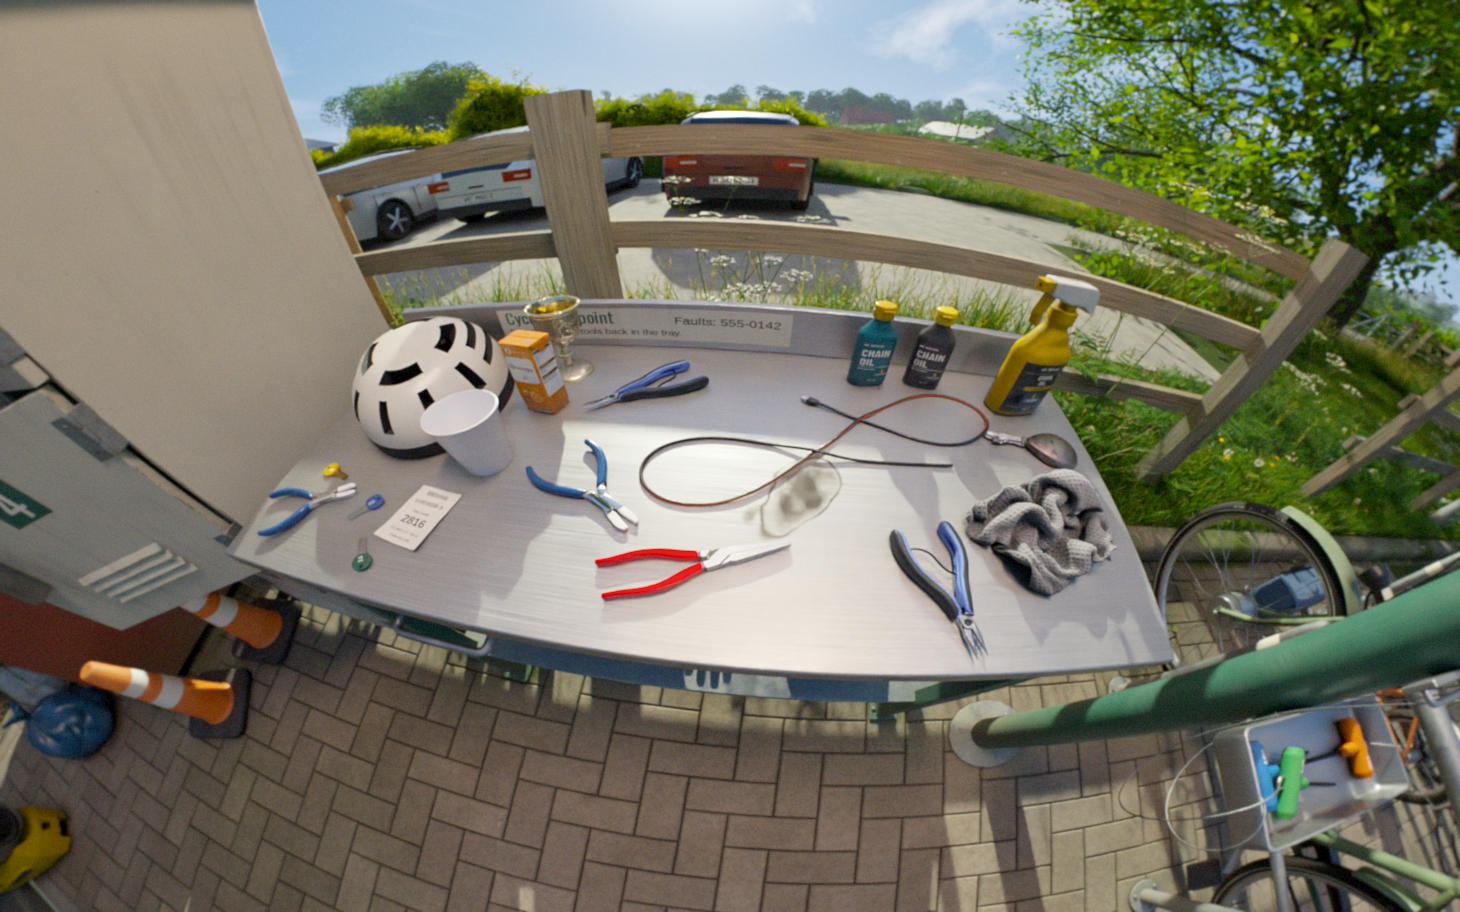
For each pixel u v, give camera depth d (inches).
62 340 6.30
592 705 38.34
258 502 16.95
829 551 15.23
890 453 18.86
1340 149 40.94
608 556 14.79
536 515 15.91
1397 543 46.34
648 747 35.61
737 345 24.25
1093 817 27.71
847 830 29.67
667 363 23.44
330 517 15.14
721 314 22.52
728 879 26.02
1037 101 191.00
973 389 22.84
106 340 7.98
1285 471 59.70
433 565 14.00
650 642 12.63
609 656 12.73
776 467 18.06
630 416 20.14
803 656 12.46
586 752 34.66
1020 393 19.73
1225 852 20.98
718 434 19.38
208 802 21.11
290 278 16.15
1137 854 23.60
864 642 12.79
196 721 26.85
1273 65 36.82
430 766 31.16
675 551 14.58
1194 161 69.88
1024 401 20.21
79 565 9.75
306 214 15.38
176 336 10.99
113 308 7.88
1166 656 11.64
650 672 31.69
